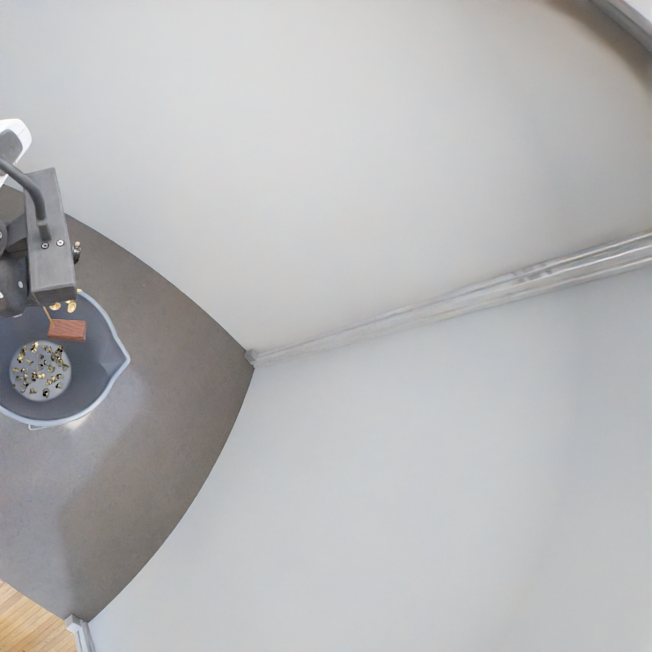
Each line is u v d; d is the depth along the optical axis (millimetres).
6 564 511
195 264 625
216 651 175
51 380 670
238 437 550
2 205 905
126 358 412
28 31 304
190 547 418
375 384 215
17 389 664
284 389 470
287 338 498
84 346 573
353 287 259
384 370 205
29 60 377
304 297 381
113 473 589
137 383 665
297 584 163
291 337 483
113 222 750
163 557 462
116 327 720
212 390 646
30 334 667
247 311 576
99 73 333
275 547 239
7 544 533
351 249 227
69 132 537
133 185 566
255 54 145
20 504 571
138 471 586
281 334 510
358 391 246
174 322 722
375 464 161
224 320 685
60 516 557
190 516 505
